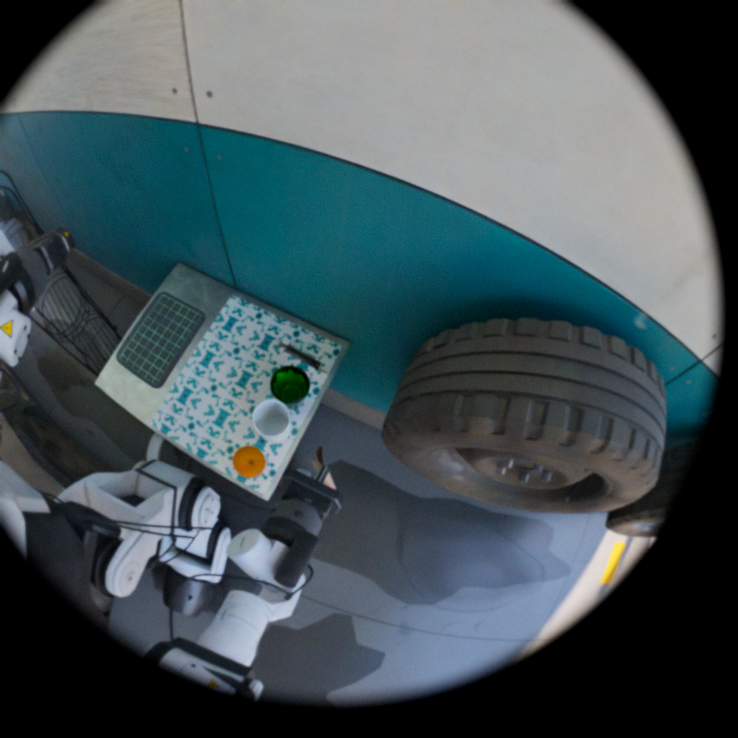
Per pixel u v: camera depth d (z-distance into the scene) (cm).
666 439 56.2
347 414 140.6
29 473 53.2
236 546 42.7
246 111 45.7
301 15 29.8
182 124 52.5
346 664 86.8
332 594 105.3
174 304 91.4
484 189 40.3
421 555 114.4
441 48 27.8
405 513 123.4
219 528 91.0
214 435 75.9
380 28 28.4
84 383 138.0
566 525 116.9
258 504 106.6
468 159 38.0
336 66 34.8
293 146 48.8
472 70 28.3
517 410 39.1
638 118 20.7
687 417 46.1
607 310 43.2
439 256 53.7
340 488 127.7
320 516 55.1
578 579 100.2
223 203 66.9
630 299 38.9
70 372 139.6
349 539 117.6
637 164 24.8
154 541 45.1
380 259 60.7
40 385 133.7
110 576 30.4
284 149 49.5
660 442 32.9
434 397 50.6
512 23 21.3
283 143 49.1
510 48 23.9
